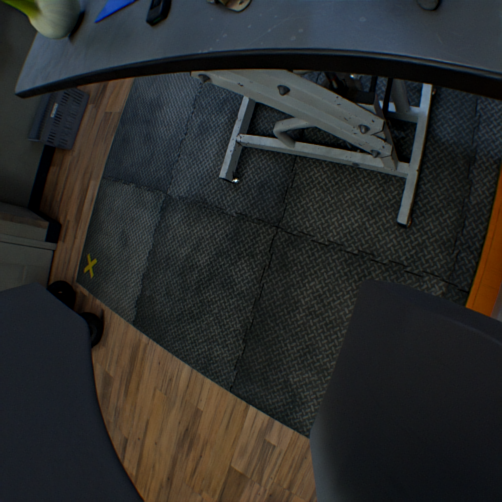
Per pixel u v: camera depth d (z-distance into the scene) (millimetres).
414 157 900
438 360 58
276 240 1205
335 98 602
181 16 309
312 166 1165
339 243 1083
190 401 1329
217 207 1364
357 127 661
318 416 105
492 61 153
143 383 1484
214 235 1352
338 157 1028
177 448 1337
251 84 657
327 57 221
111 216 1739
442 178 925
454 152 908
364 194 1056
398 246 980
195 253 1393
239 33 261
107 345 1654
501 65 150
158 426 1408
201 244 1382
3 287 1789
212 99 1460
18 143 2040
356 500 74
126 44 358
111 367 1620
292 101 678
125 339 1580
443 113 934
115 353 1612
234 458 1188
